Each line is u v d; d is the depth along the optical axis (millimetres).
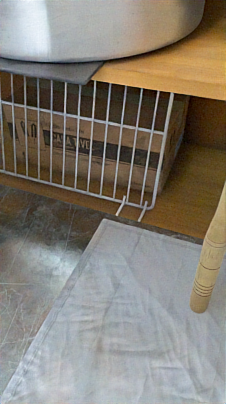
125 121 764
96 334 370
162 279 418
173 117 772
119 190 859
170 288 409
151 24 441
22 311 392
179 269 428
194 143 995
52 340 366
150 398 325
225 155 956
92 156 840
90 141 783
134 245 456
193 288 365
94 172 873
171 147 813
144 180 772
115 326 376
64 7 401
